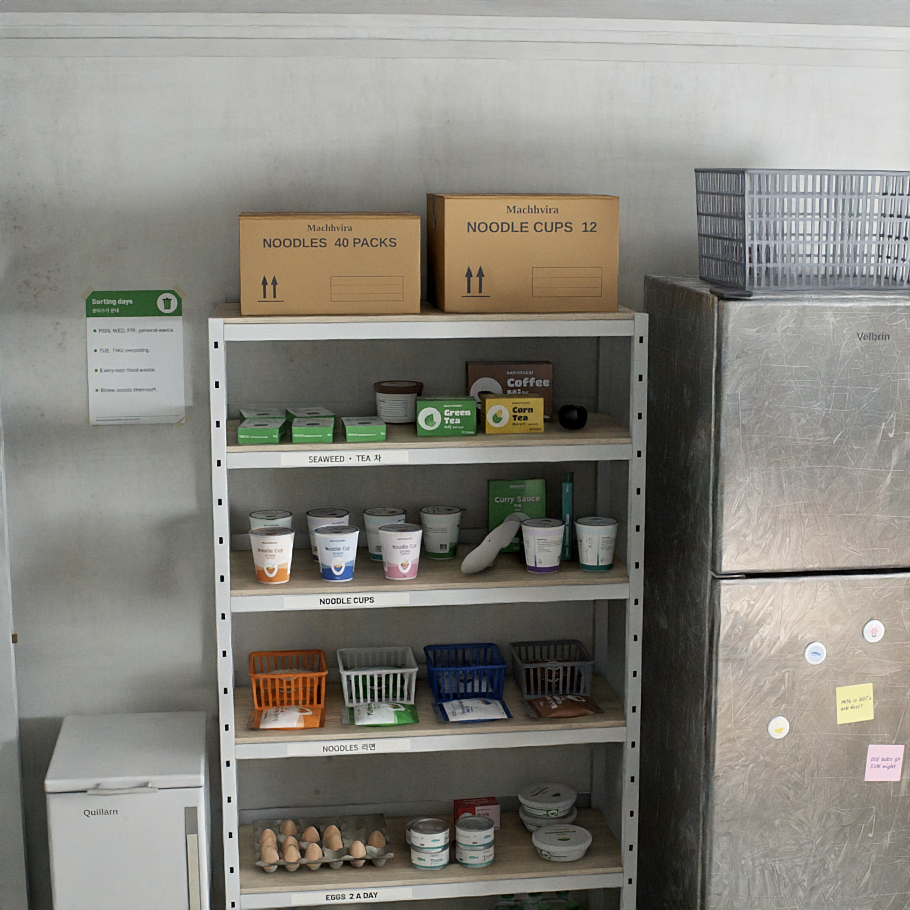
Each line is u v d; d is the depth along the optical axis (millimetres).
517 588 3568
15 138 3608
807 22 3803
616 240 3516
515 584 3571
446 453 3491
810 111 3875
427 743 3598
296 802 3978
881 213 3732
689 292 3427
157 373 3746
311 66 3680
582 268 3514
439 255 3522
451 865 3730
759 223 3689
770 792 3380
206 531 3829
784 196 3349
